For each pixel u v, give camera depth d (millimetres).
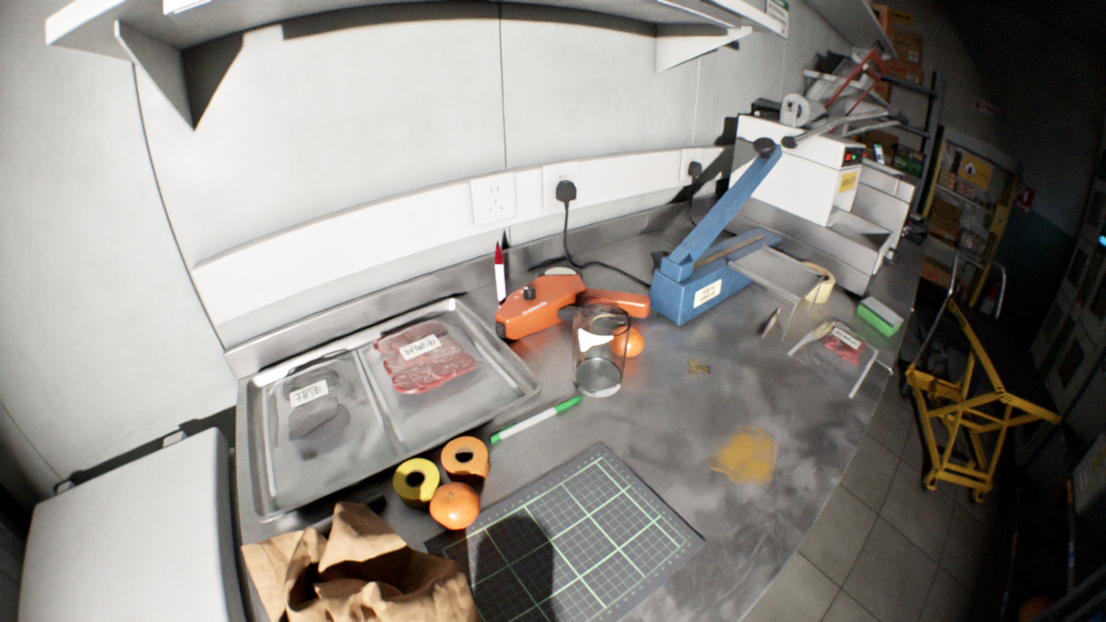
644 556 331
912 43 1561
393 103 521
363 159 539
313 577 281
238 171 427
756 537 333
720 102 951
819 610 793
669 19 619
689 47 667
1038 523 484
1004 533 661
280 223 505
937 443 1191
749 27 536
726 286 692
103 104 234
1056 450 574
